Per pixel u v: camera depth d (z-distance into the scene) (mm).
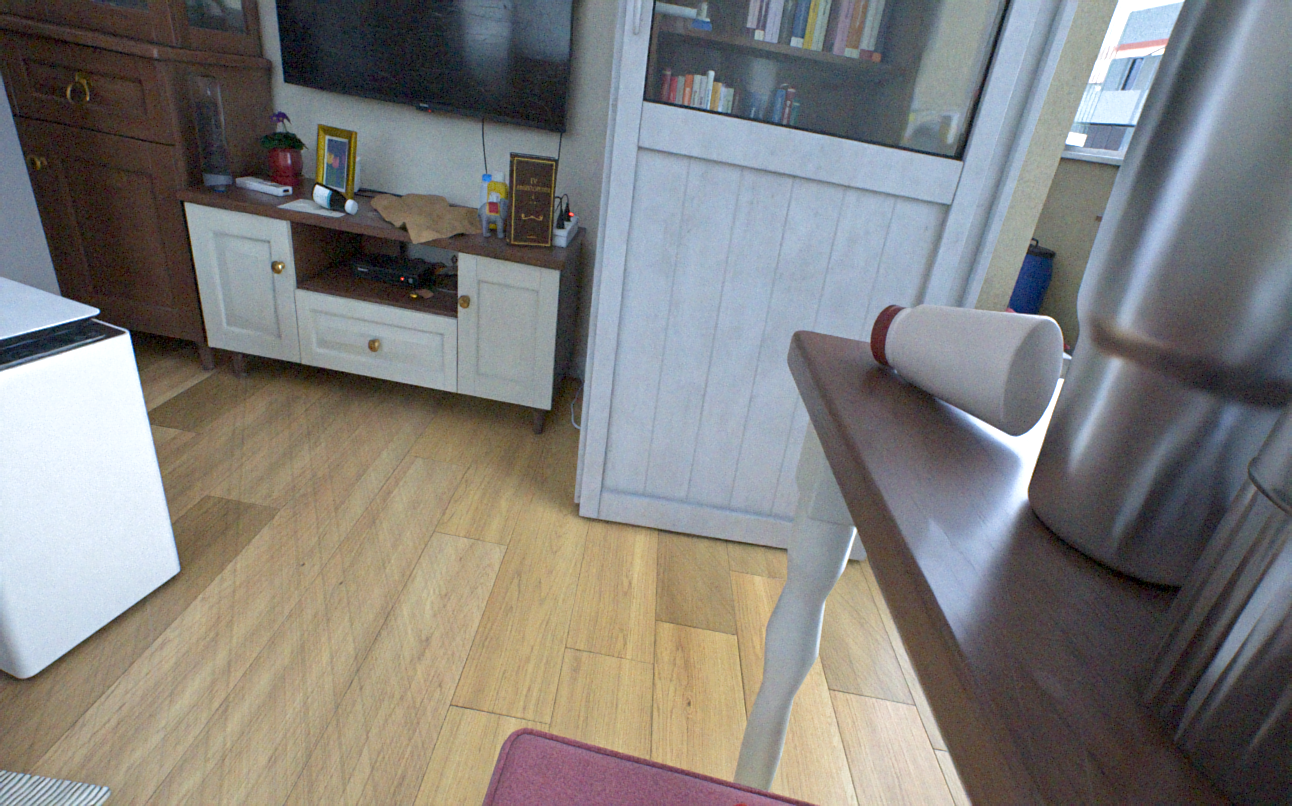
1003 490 291
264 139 1751
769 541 1492
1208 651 168
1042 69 1119
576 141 1896
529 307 1622
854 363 414
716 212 1218
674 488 1463
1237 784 161
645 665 1143
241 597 1130
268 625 1087
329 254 1809
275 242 1603
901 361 383
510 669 1088
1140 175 219
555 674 1094
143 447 1029
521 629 1170
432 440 1690
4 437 840
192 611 1089
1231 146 191
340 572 1221
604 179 1231
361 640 1091
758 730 549
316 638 1079
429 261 2076
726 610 1301
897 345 383
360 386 1887
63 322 929
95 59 1482
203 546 1224
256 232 1597
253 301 1672
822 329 1301
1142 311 216
